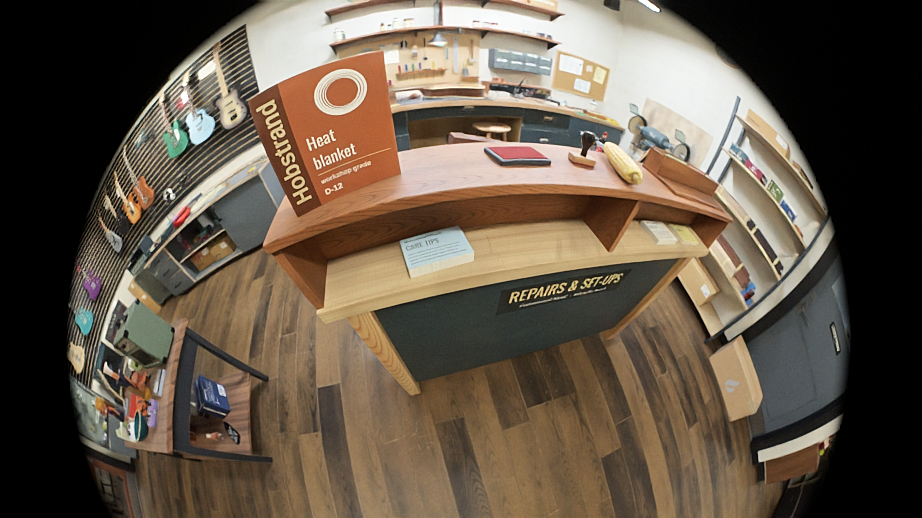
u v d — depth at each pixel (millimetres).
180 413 488
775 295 633
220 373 1247
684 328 1406
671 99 757
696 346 1335
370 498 991
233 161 1202
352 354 1328
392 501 990
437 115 1299
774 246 522
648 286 858
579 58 1021
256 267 1700
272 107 120
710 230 519
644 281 801
